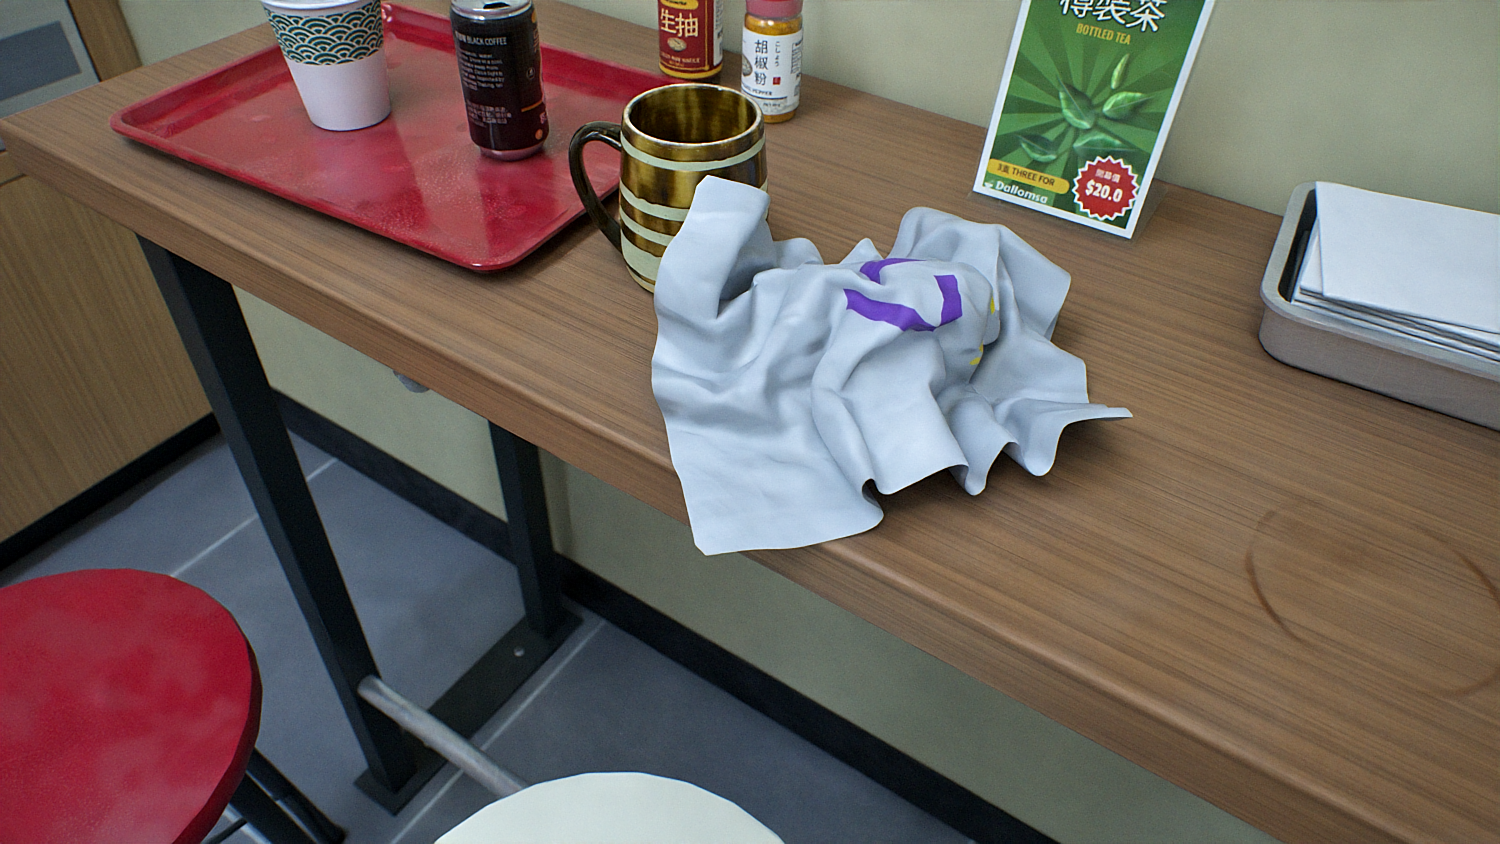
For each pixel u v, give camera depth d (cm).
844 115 76.9
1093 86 61.5
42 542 166.2
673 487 50.0
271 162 69.1
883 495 48.0
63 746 70.1
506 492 135.1
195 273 81.4
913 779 133.2
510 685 148.3
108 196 68.8
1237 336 57.7
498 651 152.6
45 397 150.0
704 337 51.7
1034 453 47.8
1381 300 51.8
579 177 57.3
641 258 57.6
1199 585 44.4
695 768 140.1
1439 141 60.8
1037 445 47.6
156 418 166.8
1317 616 43.4
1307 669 41.4
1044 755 115.4
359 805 135.1
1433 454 50.9
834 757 141.7
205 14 127.3
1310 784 37.7
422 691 148.0
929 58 76.2
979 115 76.4
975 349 48.8
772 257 55.8
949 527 46.6
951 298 47.3
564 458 54.3
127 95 76.6
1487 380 50.3
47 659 75.1
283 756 140.0
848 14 77.9
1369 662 41.7
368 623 156.5
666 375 50.4
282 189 63.6
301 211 65.2
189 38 132.5
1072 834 120.9
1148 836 113.0
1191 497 48.3
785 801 136.9
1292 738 39.1
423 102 76.2
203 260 66.0
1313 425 52.3
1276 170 66.8
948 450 44.5
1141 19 58.7
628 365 54.6
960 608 43.3
